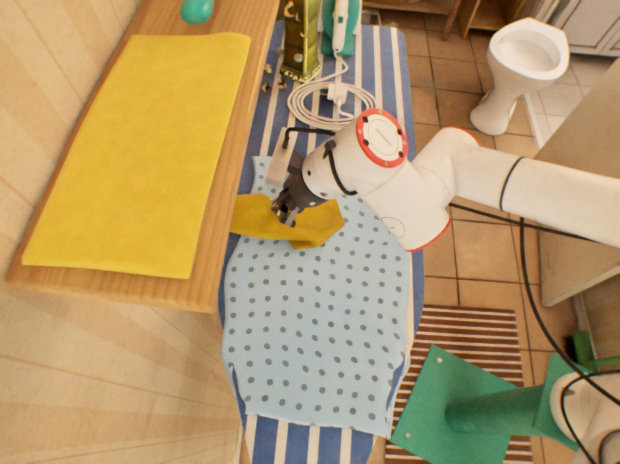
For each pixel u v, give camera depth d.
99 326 0.369
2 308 0.240
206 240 0.250
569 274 1.400
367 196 0.490
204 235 0.252
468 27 2.301
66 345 0.314
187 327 0.663
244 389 0.597
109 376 0.393
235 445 1.264
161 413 0.554
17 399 0.257
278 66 0.940
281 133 0.557
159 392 0.543
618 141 1.258
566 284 1.406
